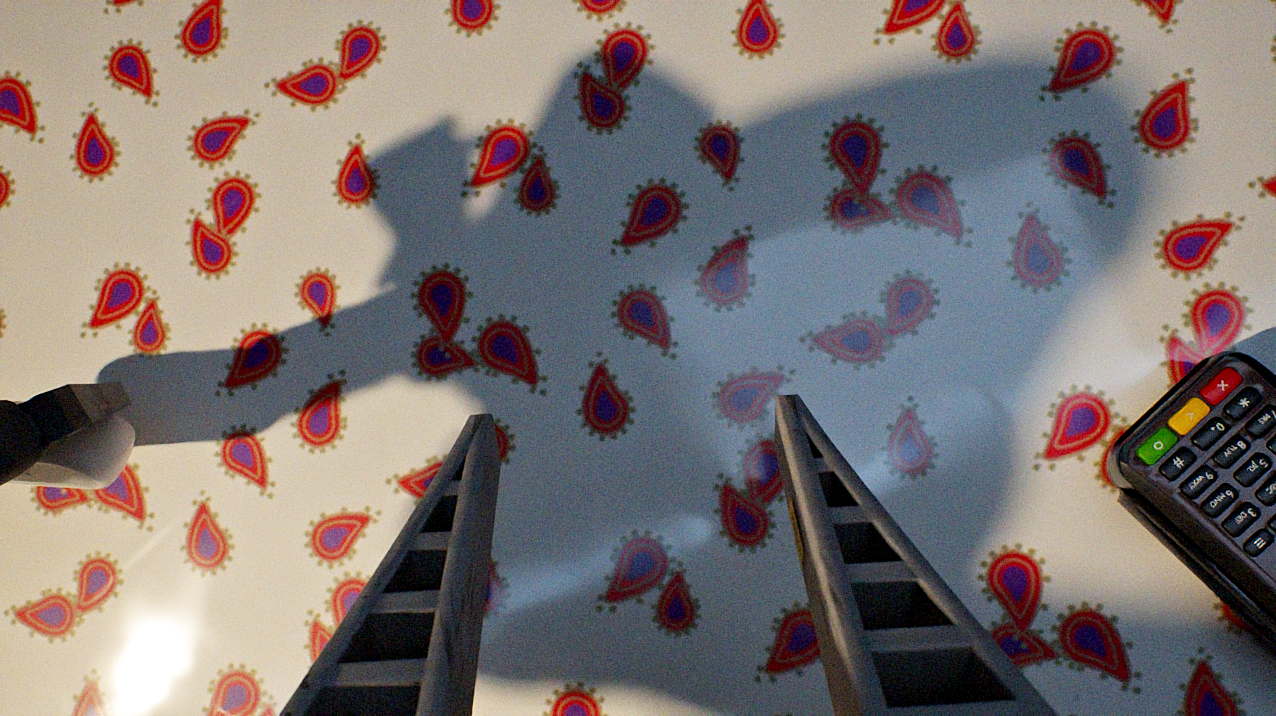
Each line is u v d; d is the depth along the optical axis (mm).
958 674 123
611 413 482
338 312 502
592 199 490
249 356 506
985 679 119
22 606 512
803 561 149
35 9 533
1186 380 429
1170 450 416
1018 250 464
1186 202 457
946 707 113
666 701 470
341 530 494
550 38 498
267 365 504
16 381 520
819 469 151
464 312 494
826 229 475
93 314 518
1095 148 463
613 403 482
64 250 522
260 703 494
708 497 474
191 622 500
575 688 476
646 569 475
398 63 507
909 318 468
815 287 474
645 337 482
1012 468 458
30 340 521
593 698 474
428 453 492
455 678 124
